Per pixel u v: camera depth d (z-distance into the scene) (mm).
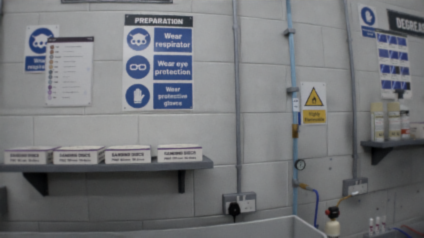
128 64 1045
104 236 922
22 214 928
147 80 1060
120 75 1040
